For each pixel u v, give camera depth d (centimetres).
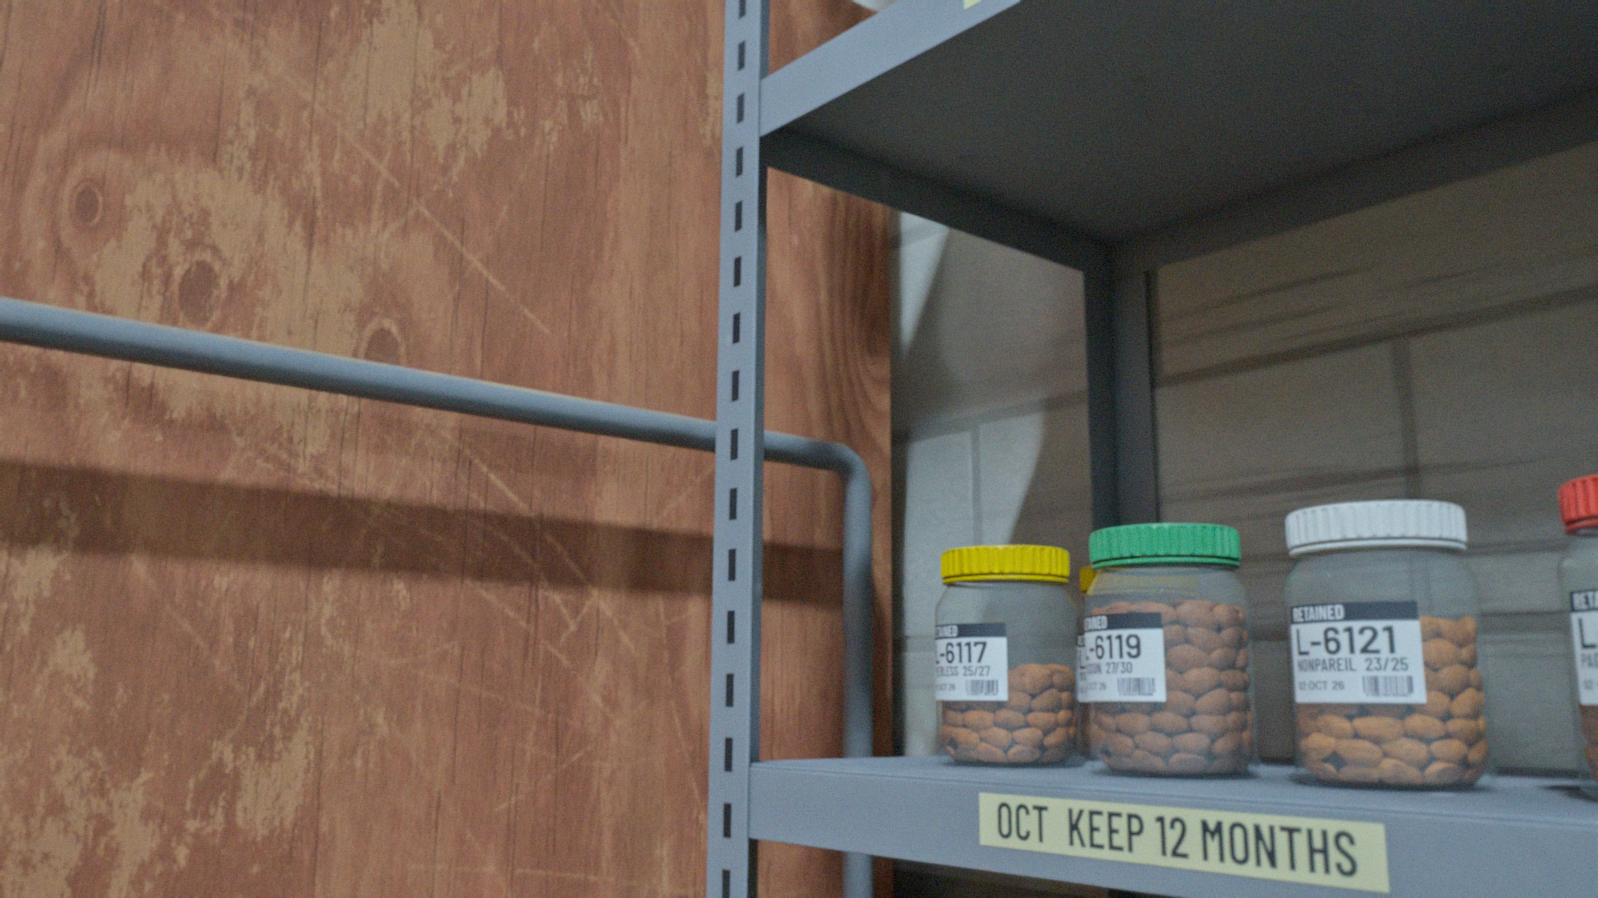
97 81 82.8
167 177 84.6
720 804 78.4
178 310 83.8
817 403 117.8
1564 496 54.0
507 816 92.9
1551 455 84.8
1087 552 112.4
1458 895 45.8
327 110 92.3
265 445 86.0
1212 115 88.9
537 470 98.6
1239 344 103.6
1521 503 85.8
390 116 95.3
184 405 83.1
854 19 128.6
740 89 87.2
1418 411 91.9
